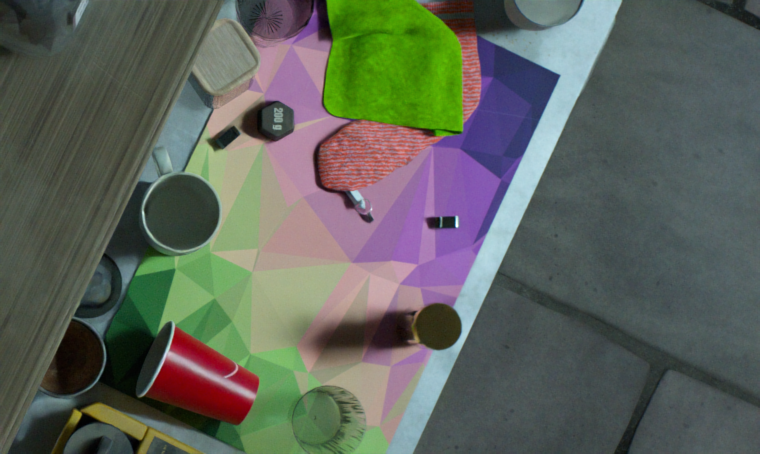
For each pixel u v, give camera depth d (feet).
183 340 5.417
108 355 5.640
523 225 8.486
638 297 8.457
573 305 8.457
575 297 8.458
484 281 5.669
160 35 3.247
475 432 8.401
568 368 8.427
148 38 3.247
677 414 8.407
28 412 5.636
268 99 5.708
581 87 5.720
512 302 8.453
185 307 5.652
